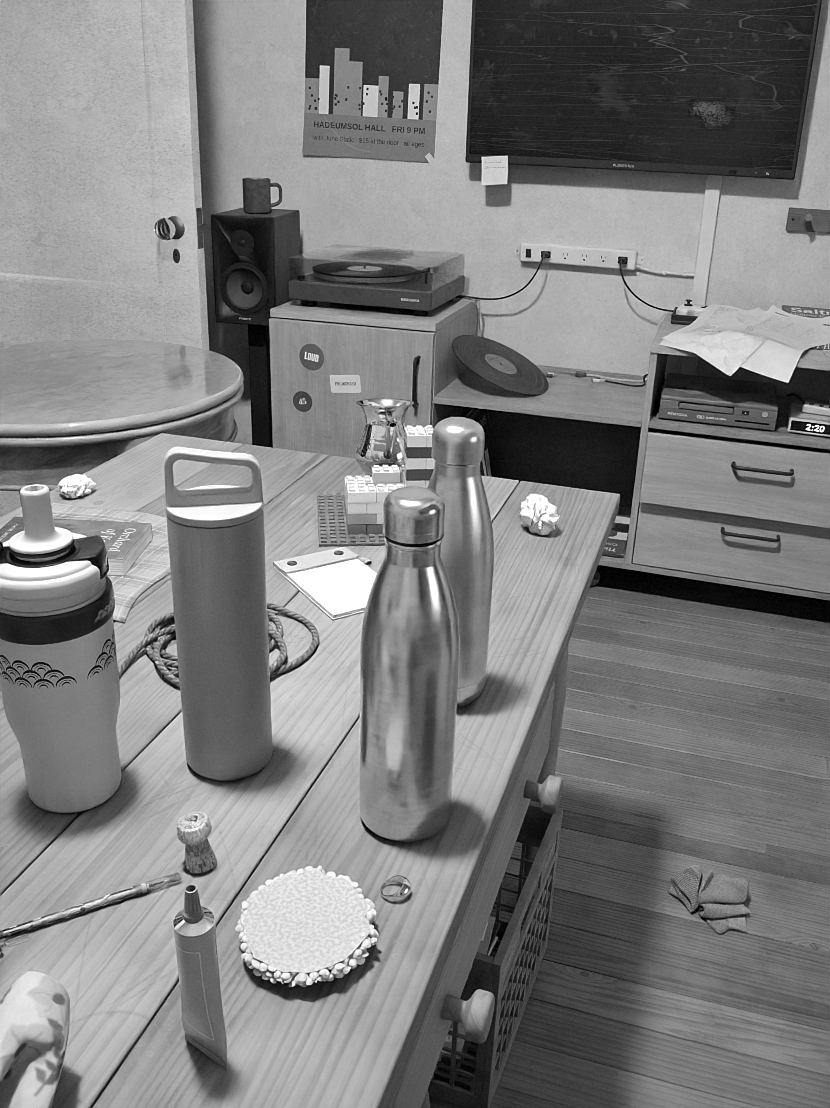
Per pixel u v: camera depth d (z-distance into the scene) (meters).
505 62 2.686
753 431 2.490
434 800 0.720
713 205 2.723
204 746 0.778
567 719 2.215
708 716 2.240
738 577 2.623
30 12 2.430
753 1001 1.510
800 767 2.069
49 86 2.488
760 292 2.789
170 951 0.632
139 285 2.613
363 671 0.692
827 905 1.701
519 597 1.110
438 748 0.702
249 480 1.431
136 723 0.865
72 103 2.484
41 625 0.671
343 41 2.880
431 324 2.618
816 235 2.687
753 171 2.598
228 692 0.756
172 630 0.996
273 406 2.843
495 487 1.432
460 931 0.698
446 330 2.722
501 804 0.791
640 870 1.775
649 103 2.614
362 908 0.645
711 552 2.620
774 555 2.570
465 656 0.869
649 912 1.680
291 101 2.997
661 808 1.936
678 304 2.871
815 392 2.844
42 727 0.707
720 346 2.420
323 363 2.744
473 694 0.891
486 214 2.945
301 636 1.016
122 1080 0.544
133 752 0.826
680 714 2.245
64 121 2.511
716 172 2.627
